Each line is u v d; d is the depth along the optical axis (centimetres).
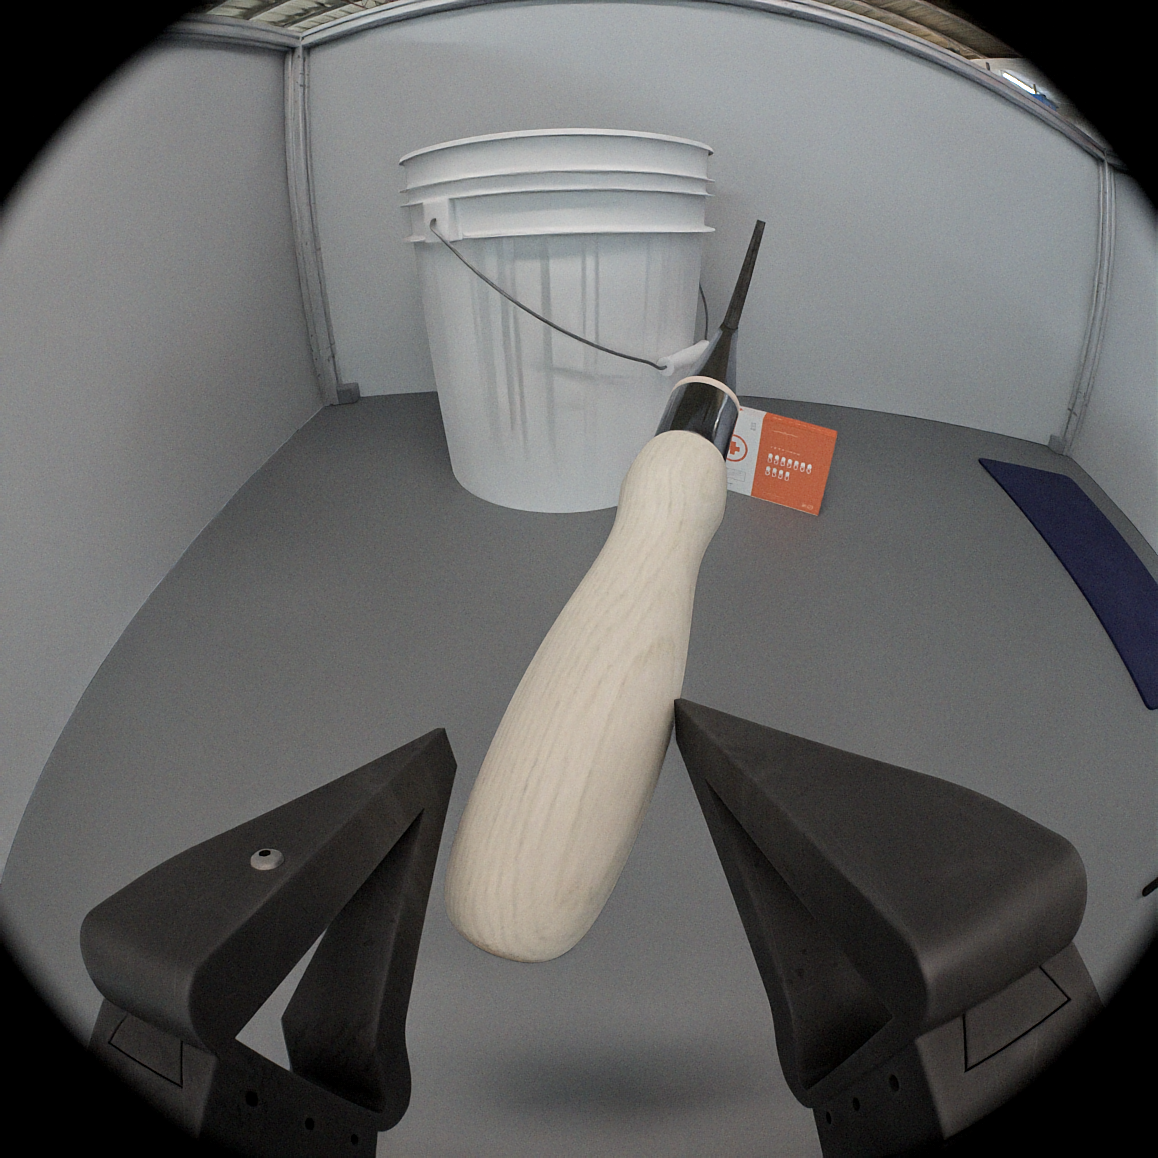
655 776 9.4
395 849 7.8
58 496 31.1
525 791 8.4
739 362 75.1
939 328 65.6
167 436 46.2
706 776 8.3
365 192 60.7
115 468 38.7
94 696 34.3
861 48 38.2
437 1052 18.4
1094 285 50.1
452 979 21.8
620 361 44.3
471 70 48.4
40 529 29.1
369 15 38.5
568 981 22.0
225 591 45.6
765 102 48.5
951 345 66.9
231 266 50.5
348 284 70.4
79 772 28.1
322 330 72.5
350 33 41.4
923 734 32.1
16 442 24.8
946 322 64.7
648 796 9.2
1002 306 60.1
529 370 44.0
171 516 48.4
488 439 50.1
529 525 52.2
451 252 38.9
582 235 36.1
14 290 19.3
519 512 54.0
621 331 42.4
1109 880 18.5
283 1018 5.1
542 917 7.6
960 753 30.4
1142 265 35.8
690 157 35.3
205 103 32.4
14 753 23.8
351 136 54.4
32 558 28.3
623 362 44.4
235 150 42.3
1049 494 58.1
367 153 56.5
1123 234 37.3
